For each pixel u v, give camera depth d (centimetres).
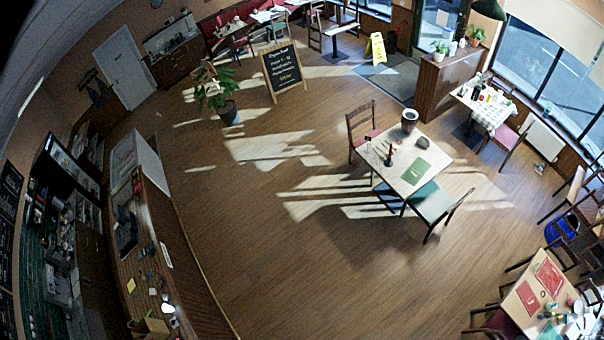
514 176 319.3
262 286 254.3
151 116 396.6
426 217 241.7
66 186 195.7
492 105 278.6
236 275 258.6
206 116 378.5
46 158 136.1
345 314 243.0
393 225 287.7
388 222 289.4
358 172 319.8
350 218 291.7
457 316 239.0
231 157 333.8
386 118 363.1
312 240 279.5
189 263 235.6
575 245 268.2
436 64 270.3
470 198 303.2
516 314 169.8
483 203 299.9
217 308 228.8
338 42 474.7
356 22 387.0
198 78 267.2
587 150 266.7
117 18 225.9
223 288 250.7
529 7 198.6
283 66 343.9
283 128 356.0
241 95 398.6
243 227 285.6
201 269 240.5
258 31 504.9
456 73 303.7
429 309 244.0
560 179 318.9
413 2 337.9
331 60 436.5
